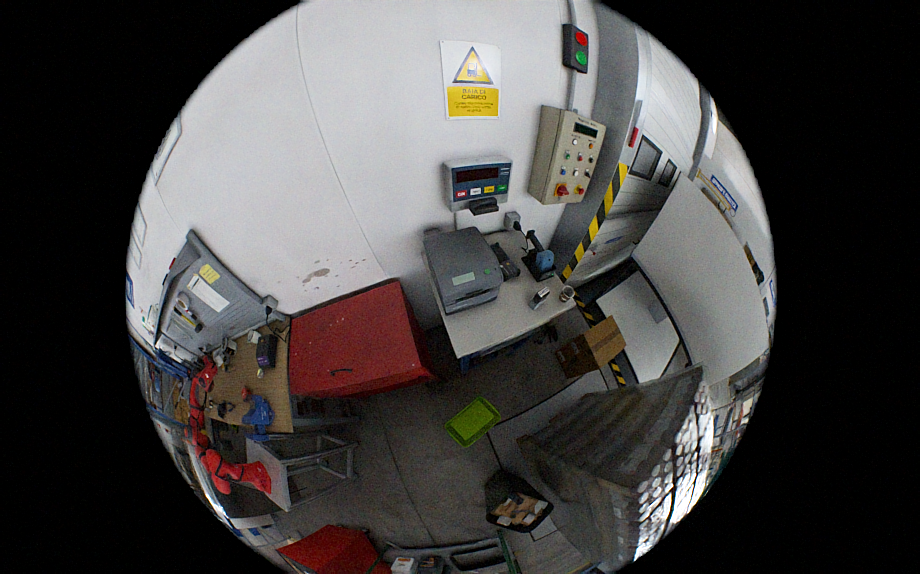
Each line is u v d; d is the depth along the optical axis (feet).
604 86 0.758
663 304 2.370
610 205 2.251
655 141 1.226
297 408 3.455
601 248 3.910
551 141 1.541
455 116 1.349
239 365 2.070
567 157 1.603
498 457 3.442
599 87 0.842
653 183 2.367
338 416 3.555
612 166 1.592
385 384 2.766
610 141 1.368
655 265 2.421
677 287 1.886
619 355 4.397
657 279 2.437
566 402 3.982
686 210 1.194
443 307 2.152
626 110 0.776
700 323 1.250
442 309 2.308
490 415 4.086
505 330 2.106
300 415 3.414
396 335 2.519
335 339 2.504
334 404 3.731
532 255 2.497
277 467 1.058
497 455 3.532
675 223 1.583
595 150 1.550
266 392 1.875
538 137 1.687
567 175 1.894
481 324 2.170
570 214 2.941
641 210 3.335
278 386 1.977
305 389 2.034
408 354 2.364
